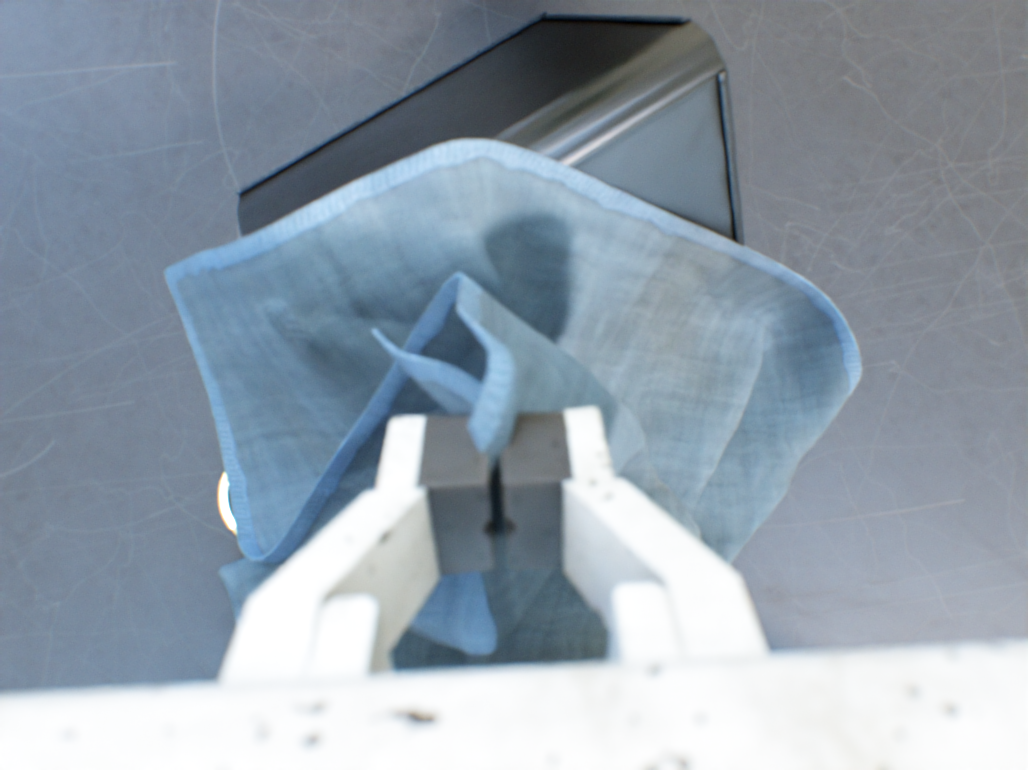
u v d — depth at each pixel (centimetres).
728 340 20.0
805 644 20.2
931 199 22.0
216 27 21.4
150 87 21.1
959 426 21.2
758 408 20.6
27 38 21.0
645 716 5.1
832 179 21.9
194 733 5.1
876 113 22.2
